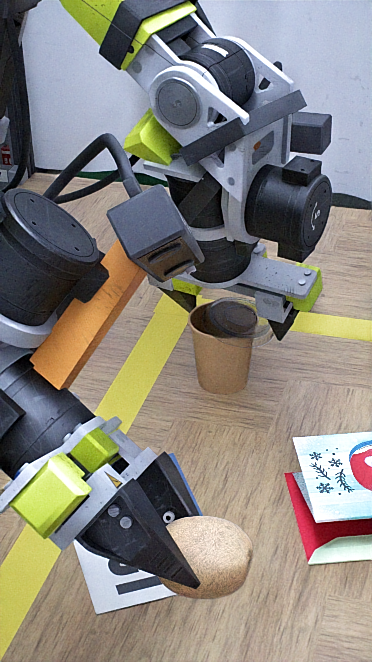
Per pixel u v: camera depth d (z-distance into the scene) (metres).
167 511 0.577
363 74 1.187
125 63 0.746
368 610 0.731
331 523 0.801
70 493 0.473
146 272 0.567
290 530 0.797
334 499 0.775
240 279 0.847
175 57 0.731
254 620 0.725
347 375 0.963
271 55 1.181
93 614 0.732
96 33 0.746
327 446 0.826
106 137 0.542
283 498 0.827
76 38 1.250
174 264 0.572
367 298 1.073
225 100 0.715
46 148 1.335
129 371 0.974
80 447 0.524
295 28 1.158
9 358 0.544
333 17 1.161
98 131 1.313
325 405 0.926
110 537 0.510
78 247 0.532
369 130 1.214
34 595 0.748
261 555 0.776
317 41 1.172
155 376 0.967
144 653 0.703
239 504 0.822
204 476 0.850
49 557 0.778
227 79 0.735
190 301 0.937
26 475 0.476
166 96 0.732
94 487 0.506
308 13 1.152
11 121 1.289
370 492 0.781
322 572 0.761
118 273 0.546
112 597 0.743
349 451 0.821
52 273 0.519
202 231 0.802
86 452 0.524
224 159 0.736
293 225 0.748
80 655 0.703
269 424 0.905
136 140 0.770
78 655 0.703
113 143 0.542
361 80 1.192
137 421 0.912
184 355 0.994
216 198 0.781
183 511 0.575
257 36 1.183
